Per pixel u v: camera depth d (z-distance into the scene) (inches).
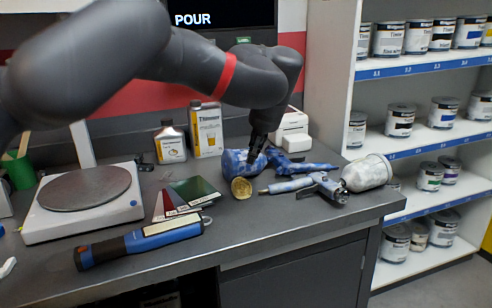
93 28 12.86
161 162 42.72
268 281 34.35
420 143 52.93
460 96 66.68
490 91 60.84
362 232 36.78
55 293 24.14
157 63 17.76
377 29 46.17
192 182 37.72
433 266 69.27
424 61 45.65
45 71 11.66
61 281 25.18
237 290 33.19
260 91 21.17
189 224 28.83
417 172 71.45
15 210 34.33
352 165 34.58
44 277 25.62
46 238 28.81
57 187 33.55
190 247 28.31
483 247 75.21
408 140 54.19
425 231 71.37
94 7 13.16
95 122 44.25
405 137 54.14
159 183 38.67
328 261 36.65
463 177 69.23
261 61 22.50
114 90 13.61
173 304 48.80
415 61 45.47
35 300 23.63
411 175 70.66
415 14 54.65
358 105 58.01
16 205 35.20
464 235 75.62
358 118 48.99
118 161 44.52
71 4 30.32
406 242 66.85
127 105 44.88
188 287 62.24
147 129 46.52
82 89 12.46
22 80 11.45
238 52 23.40
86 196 31.78
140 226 31.21
